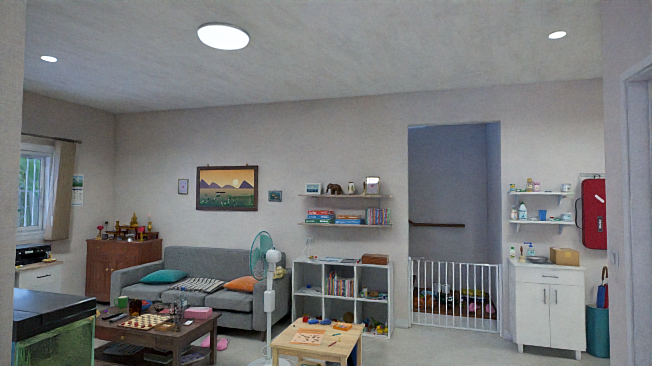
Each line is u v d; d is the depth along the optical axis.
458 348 3.577
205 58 3.200
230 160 4.872
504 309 3.828
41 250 3.967
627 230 1.489
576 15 2.394
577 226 3.622
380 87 4.034
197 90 4.199
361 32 2.666
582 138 3.689
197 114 5.057
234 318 3.767
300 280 4.353
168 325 2.921
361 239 4.306
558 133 3.754
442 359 3.336
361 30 2.633
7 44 1.079
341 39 2.789
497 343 3.704
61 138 4.530
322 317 4.022
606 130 1.692
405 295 4.130
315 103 4.552
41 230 4.449
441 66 3.362
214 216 4.906
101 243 4.893
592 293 3.605
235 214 4.813
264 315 3.665
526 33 2.665
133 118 5.383
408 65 3.341
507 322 3.815
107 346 3.253
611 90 1.641
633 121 1.487
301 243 4.524
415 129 5.394
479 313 4.107
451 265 5.127
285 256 4.517
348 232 4.356
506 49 2.960
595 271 3.606
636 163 1.478
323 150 4.494
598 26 2.547
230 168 4.832
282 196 4.627
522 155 3.843
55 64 3.375
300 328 2.736
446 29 2.609
